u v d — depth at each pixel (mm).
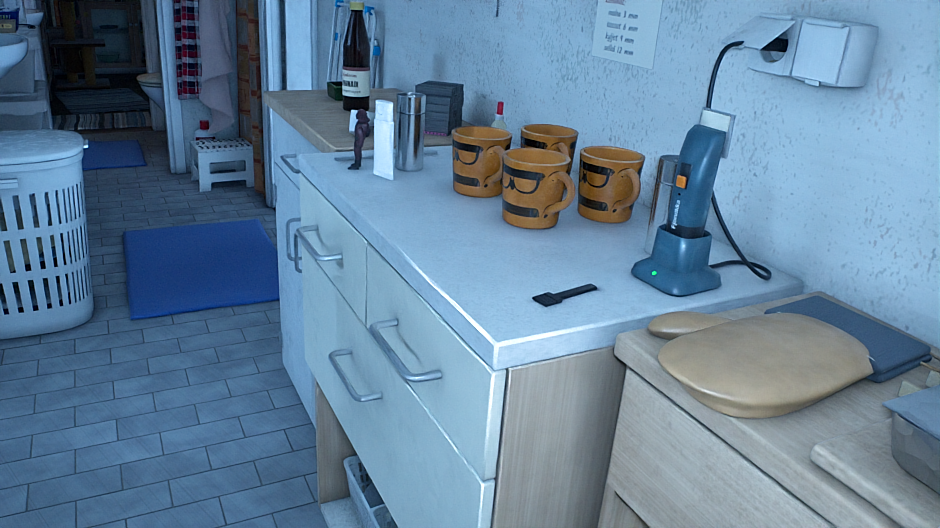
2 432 1799
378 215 949
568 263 837
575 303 738
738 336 632
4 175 2023
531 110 1319
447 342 745
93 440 1800
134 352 2206
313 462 1787
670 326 669
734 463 567
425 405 833
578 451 757
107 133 4723
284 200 1767
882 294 747
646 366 648
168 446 1802
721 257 888
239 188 3794
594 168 953
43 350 2178
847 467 487
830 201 790
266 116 3368
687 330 666
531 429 711
